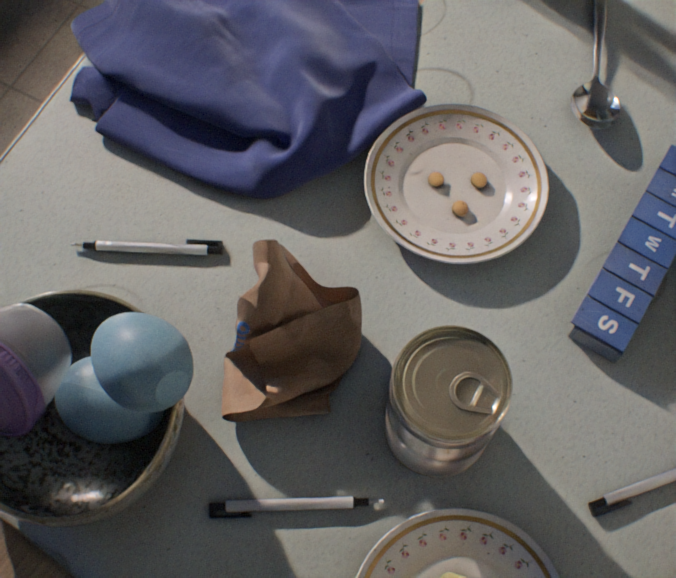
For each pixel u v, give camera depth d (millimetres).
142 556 582
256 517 591
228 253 667
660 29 745
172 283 658
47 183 693
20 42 1679
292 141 682
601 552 579
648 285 629
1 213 684
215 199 685
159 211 682
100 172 696
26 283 660
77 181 694
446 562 573
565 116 711
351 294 608
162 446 541
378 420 616
